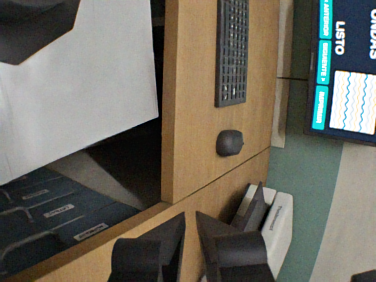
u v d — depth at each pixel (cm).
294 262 100.7
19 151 28.0
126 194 63.0
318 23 72.3
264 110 85.0
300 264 99.3
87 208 54.7
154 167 82.5
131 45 39.6
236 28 55.5
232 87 58.5
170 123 46.9
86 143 36.2
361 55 67.2
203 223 14.4
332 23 69.9
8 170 27.1
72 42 31.2
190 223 57.1
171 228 13.9
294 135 92.7
